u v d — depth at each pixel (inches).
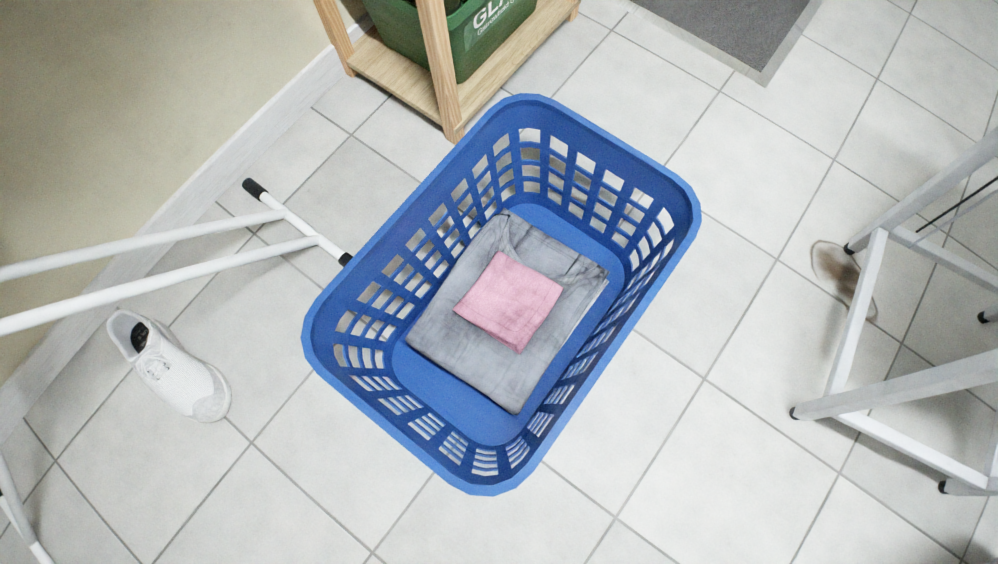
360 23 46.82
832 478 36.92
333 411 38.85
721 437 38.07
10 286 32.49
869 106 48.04
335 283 31.01
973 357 21.63
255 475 37.27
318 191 45.08
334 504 36.64
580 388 28.87
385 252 33.30
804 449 37.67
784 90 48.55
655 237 43.46
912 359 39.81
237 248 43.33
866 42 50.81
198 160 41.30
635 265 42.63
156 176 38.64
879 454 37.41
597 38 50.60
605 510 36.47
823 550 35.25
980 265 42.49
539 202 44.10
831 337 40.50
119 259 39.23
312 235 42.25
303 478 37.23
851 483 36.76
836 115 47.63
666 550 35.52
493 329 36.19
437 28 34.13
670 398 39.05
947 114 47.89
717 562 35.18
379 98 48.33
